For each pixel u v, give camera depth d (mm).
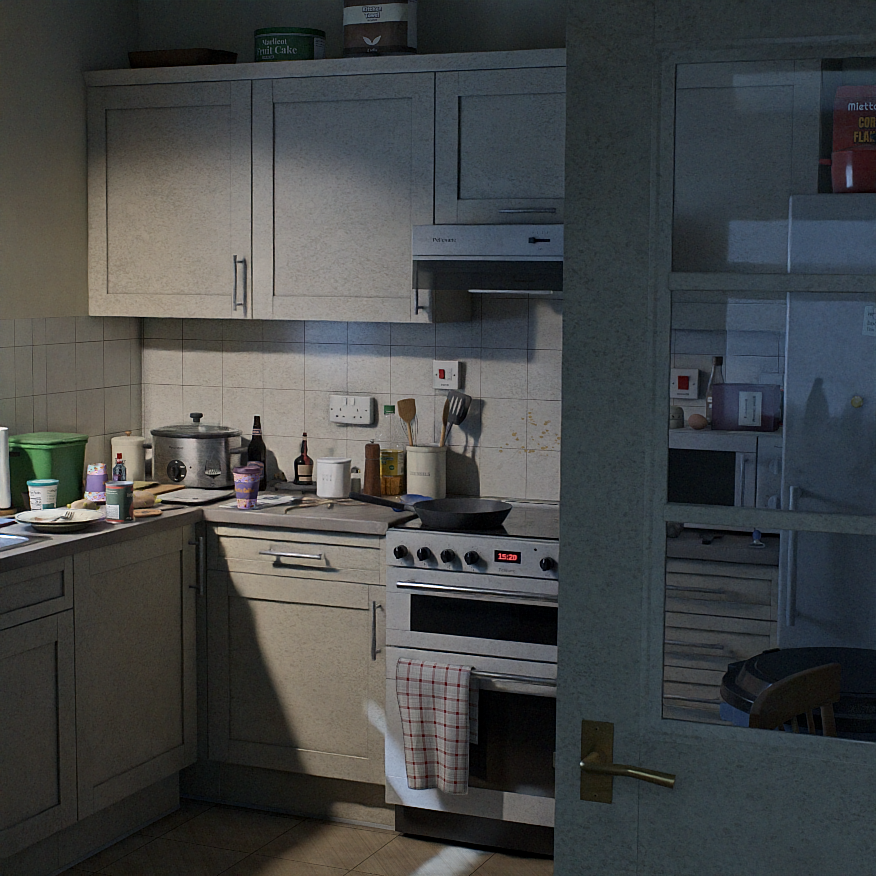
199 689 4922
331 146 4905
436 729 4502
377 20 4894
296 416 5357
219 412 5469
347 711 4741
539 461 5041
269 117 4969
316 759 4786
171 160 5125
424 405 5175
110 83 5176
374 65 4807
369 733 4710
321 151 4920
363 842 4676
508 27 4965
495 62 4664
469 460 5131
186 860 4519
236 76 4997
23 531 4388
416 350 5169
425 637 4562
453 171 4751
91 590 4395
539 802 4472
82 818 4389
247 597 4838
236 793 4981
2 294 4892
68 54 5128
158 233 5167
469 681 4516
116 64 5366
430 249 4634
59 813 4294
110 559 4456
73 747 4338
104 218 5231
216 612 4875
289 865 4490
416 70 4767
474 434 5117
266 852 4588
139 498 4797
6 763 4094
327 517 4682
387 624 4605
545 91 4622
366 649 4699
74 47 5154
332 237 4931
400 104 4806
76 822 4476
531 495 5061
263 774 4937
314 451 5342
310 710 4789
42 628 4193
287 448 5380
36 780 4210
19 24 4900
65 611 4280
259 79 4972
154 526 4606
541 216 4659
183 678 4827
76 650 4331
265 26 5285
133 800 4728
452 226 4602
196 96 5061
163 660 4736
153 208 5166
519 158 4678
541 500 5050
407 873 4439
